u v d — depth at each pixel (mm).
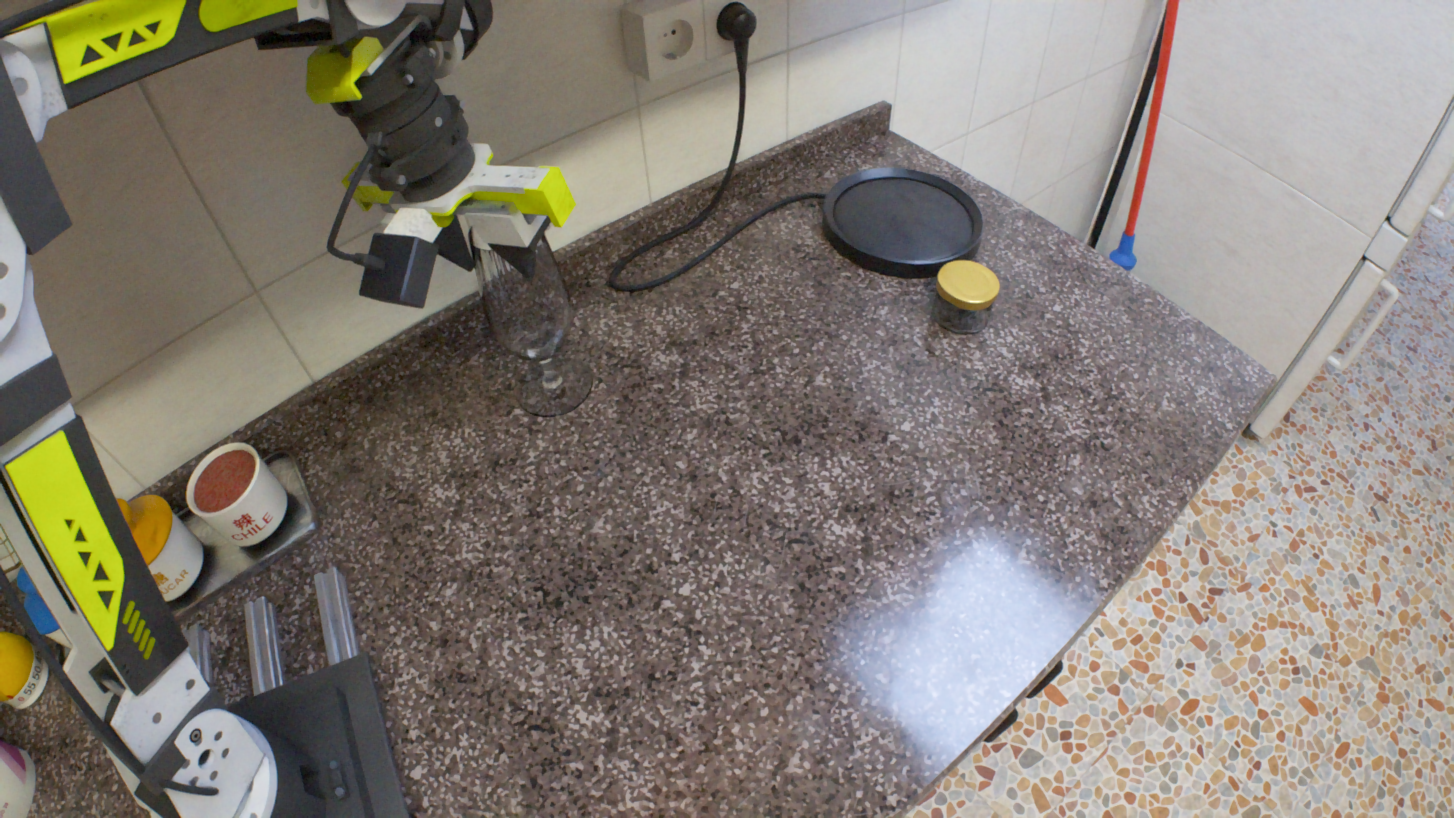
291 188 513
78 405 478
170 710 284
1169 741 1222
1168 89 1344
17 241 181
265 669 475
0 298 179
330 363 638
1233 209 1362
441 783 446
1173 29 1127
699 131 759
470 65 551
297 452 630
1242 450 1641
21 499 200
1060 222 1587
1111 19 1168
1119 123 1476
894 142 911
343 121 509
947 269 680
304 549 564
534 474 606
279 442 623
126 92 381
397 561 556
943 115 1026
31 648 469
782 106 812
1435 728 1128
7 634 453
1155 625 1378
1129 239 1465
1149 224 1570
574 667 500
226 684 486
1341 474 1571
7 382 190
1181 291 1586
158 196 440
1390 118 974
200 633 497
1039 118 1220
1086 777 1200
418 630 518
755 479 595
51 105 182
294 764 381
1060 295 719
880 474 592
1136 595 1426
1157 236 1568
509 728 471
